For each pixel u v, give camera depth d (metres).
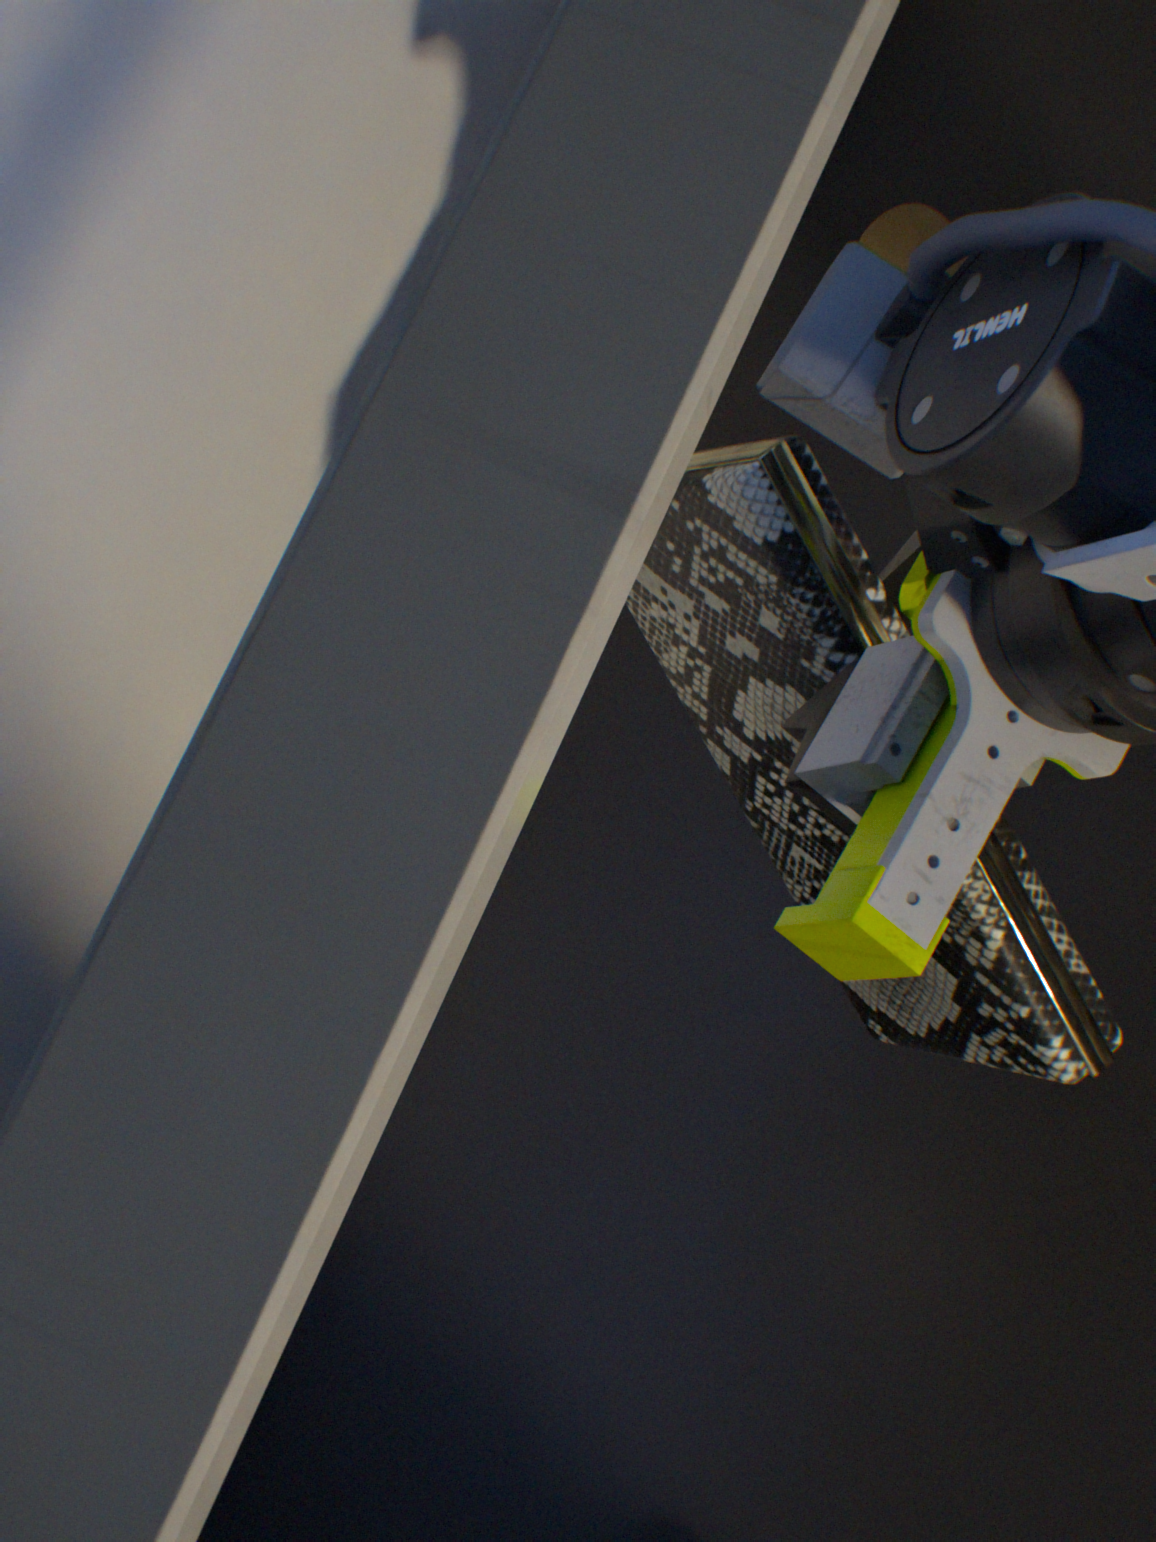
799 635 0.686
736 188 0.321
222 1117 0.289
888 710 0.614
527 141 0.323
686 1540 0.918
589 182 0.322
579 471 0.310
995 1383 0.932
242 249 0.572
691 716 0.766
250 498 0.648
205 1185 0.287
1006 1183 0.953
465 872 0.296
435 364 0.315
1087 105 1.081
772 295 1.057
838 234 1.065
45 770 0.582
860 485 1.033
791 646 0.692
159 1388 0.280
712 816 0.994
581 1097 0.964
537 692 0.303
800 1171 0.955
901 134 1.078
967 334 0.525
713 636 0.723
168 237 0.528
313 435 0.678
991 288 0.527
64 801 0.603
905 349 0.547
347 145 0.612
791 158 0.322
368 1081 0.290
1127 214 0.486
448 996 0.976
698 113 0.324
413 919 0.295
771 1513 0.920
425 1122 0.962
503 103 0.727
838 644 0.679
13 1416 0.280
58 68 0.448
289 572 0.307
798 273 1.060
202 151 0.527
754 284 0.321
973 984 0.722
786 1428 0.929
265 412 0.632
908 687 0.617
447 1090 0.966
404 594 0.306
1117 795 0.995
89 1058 0.291
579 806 0.996
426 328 0.316
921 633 0.607
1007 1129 0.958
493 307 0.317
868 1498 0.921
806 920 0.602
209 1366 0.281
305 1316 0.942
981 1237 0.947
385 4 0.599
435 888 0.296
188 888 0.296
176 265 0.538
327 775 0.300
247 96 0.539
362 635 0.305
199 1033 0.291
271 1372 0.294
